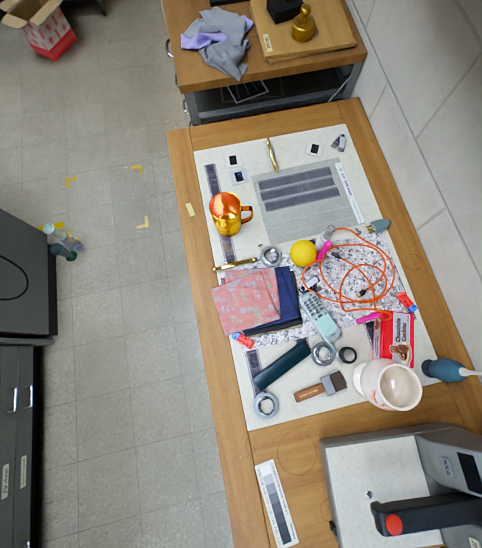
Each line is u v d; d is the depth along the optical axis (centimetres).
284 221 73.5
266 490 56.2
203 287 68.4
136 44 215.7
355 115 83.6
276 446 58.6
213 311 66.7
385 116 76.0
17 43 215.0
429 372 62.1
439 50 55.8
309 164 78.6
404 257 70.7
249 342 63.8
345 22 77.8
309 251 63.8
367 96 82.2
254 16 78.7
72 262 165.2
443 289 68.1
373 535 49.5
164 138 190.9
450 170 58.7
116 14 224.6
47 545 126.7
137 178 181.8
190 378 146.9
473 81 50.3
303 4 70.7
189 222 73.4
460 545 45.2
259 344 64.5
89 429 139.9
